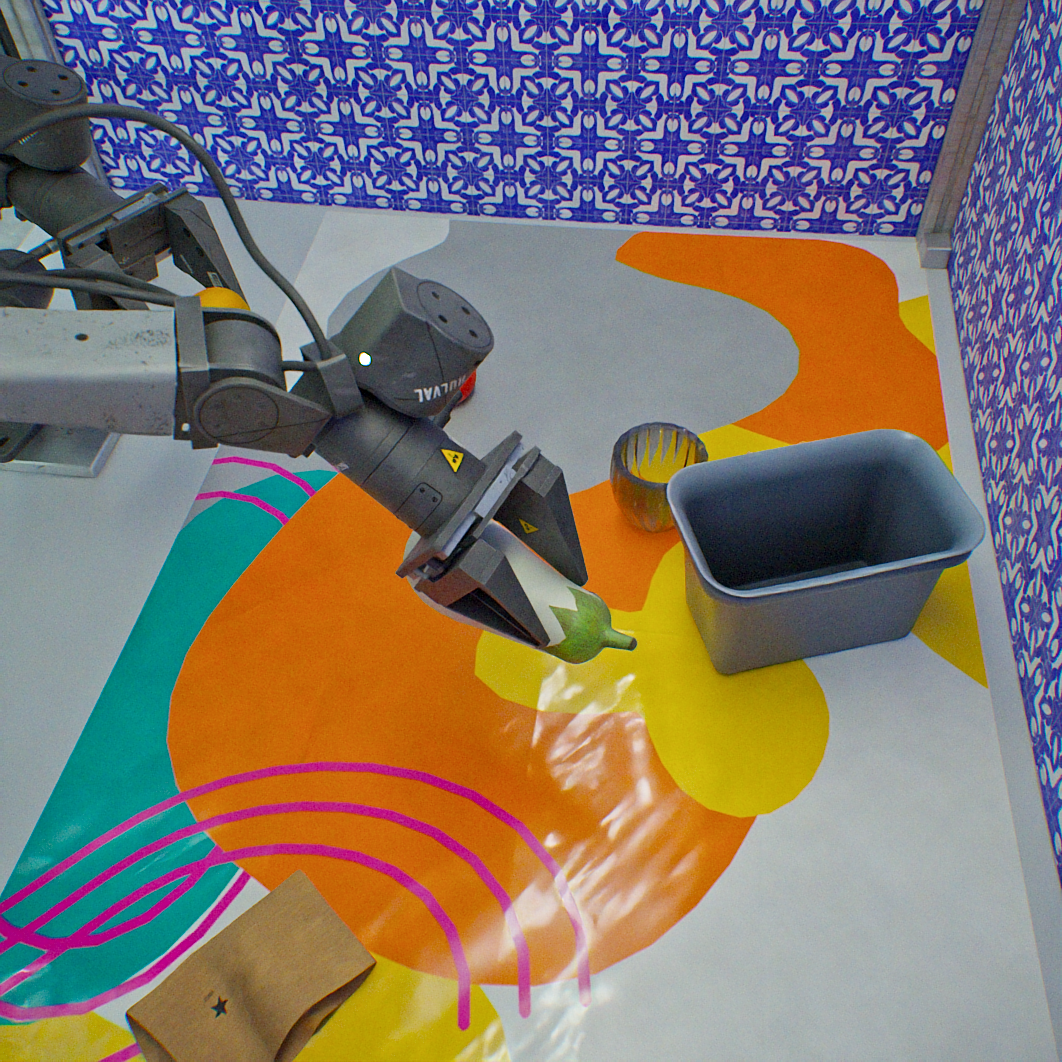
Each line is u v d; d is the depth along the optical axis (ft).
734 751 2.834
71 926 2.603
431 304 2.139
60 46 4.222
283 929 2.510
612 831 2.701
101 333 2.041
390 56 4.041
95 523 3.422
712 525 2.972
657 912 2.571
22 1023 2.473
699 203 4.287
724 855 2.655
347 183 4.450
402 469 2.246
